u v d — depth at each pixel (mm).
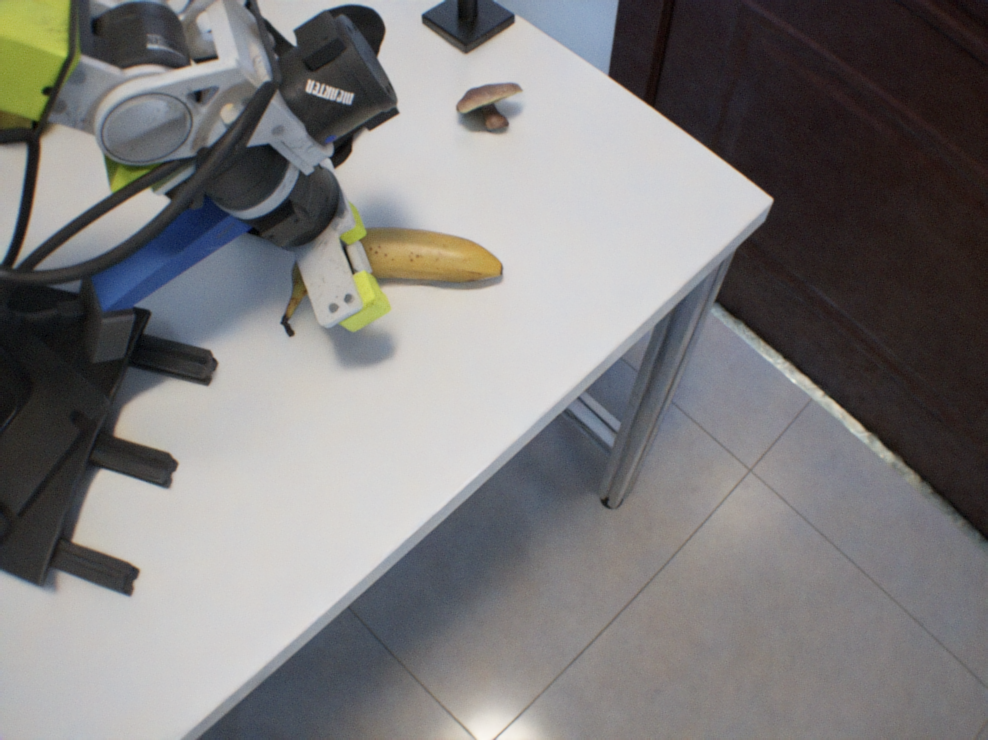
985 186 872
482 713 1199
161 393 576
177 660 497
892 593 1267
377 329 597
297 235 485
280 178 456
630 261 622
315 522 538
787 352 1423
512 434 564
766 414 1403
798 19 932
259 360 587
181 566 524
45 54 306
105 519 536
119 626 505
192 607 512
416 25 731
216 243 489
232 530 535
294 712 1195
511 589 1280
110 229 637
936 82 837
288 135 402
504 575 1289
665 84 1200
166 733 477
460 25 714
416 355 589
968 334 1048
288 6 746
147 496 544
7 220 644
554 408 582
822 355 1351
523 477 1357
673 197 648
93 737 473
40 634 500
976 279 976
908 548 1299
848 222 1099
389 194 648
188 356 568
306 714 1194
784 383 1427
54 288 583
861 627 1245
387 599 1272
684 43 1110
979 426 1146
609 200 646
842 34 897
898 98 897
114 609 510
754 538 1312
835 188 1076
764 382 1428
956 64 798
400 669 1226
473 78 701
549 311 604
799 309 1319
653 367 907
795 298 1309
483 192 649
